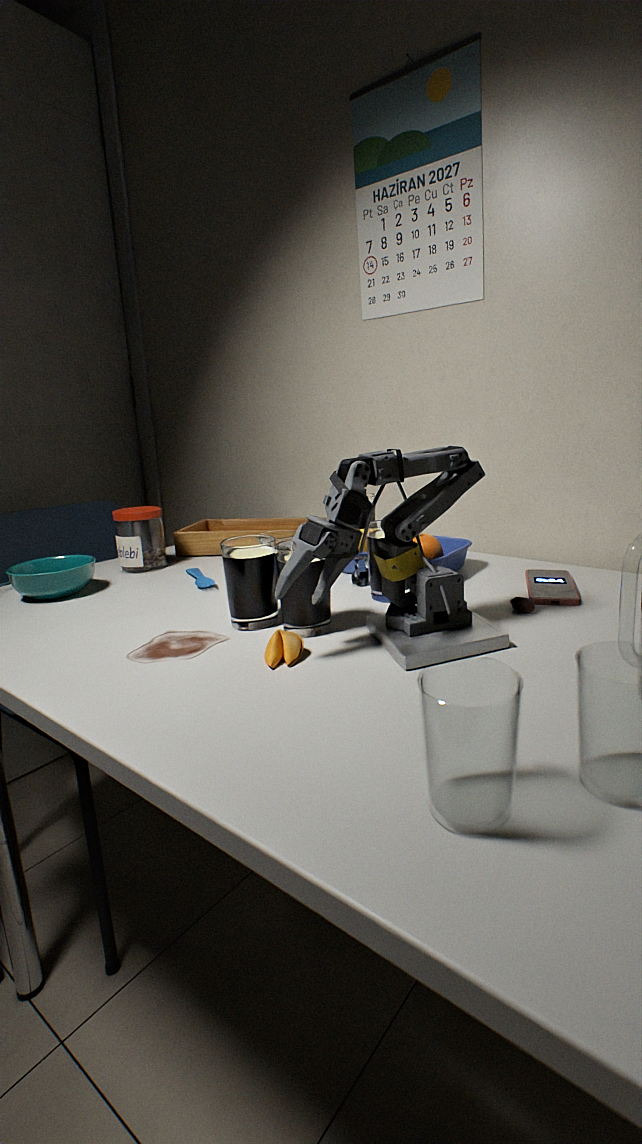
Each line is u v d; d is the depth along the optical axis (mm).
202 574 909
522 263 955
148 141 1452
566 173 889
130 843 1273
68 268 1505
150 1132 753
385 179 1073
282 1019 892
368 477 594
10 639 674
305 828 352
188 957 998
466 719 476
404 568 633
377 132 1065
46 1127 760
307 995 929
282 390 1336
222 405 1472
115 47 1460
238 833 350
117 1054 847
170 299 1517
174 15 1318
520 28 890
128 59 1439
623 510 932
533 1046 242
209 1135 748
